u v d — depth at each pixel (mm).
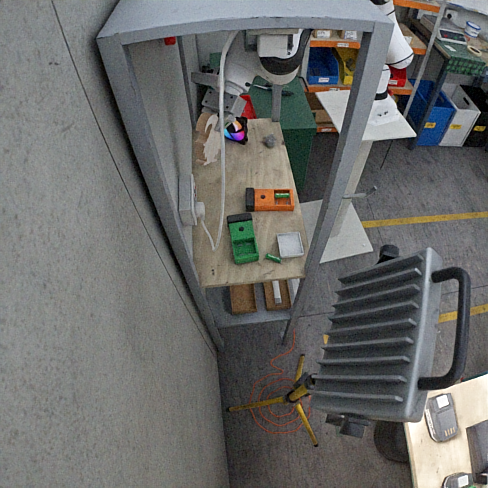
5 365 171
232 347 1758
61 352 249
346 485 1375
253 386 1648
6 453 145
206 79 693
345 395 328
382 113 1268
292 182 1161
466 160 2492
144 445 405
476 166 2461
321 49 2213
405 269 372
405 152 2504
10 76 188
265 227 1067
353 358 368
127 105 420
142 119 446
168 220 669
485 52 1830
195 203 858
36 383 202
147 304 548
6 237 192
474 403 770
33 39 211
